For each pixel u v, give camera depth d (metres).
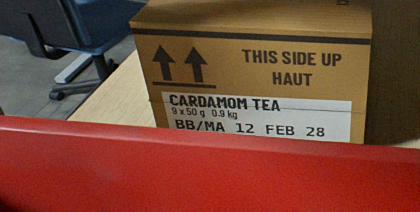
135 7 2.028
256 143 0.253
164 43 0.391
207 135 0.258
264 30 0.378
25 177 0.277
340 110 0.418
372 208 0.260
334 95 0.410
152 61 0.402
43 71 2.356
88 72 2.356
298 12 0.402
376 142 0.466
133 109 0.507
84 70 2.371
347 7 0.413
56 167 0.270
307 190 0.259
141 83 0.551
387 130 0.483
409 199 0.254
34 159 0.269
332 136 0.436
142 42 0.392
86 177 0.272
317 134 0.436
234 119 0.432
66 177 0.273
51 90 2.212
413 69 0.590
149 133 0.259
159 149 0.255
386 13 0.736
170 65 0.403
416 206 0.256
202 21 0.383
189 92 0.418
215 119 0.434
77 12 1.611
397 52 0.627
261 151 0.249
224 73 0.403
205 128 0.441
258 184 0.260
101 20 1.914
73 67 2.326
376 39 0.659
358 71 0.394
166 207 0.277
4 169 0.275
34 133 0.259
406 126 0.489
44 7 1.580
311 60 0.390
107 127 0.263
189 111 0.431
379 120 0.498
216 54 0.393
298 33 0.377
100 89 0.539
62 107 2.098
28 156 0.268
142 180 0.268
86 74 2.339
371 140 0.469
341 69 0.394
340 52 0.384
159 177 0.266
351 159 0.245
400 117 0.503
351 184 0.253
